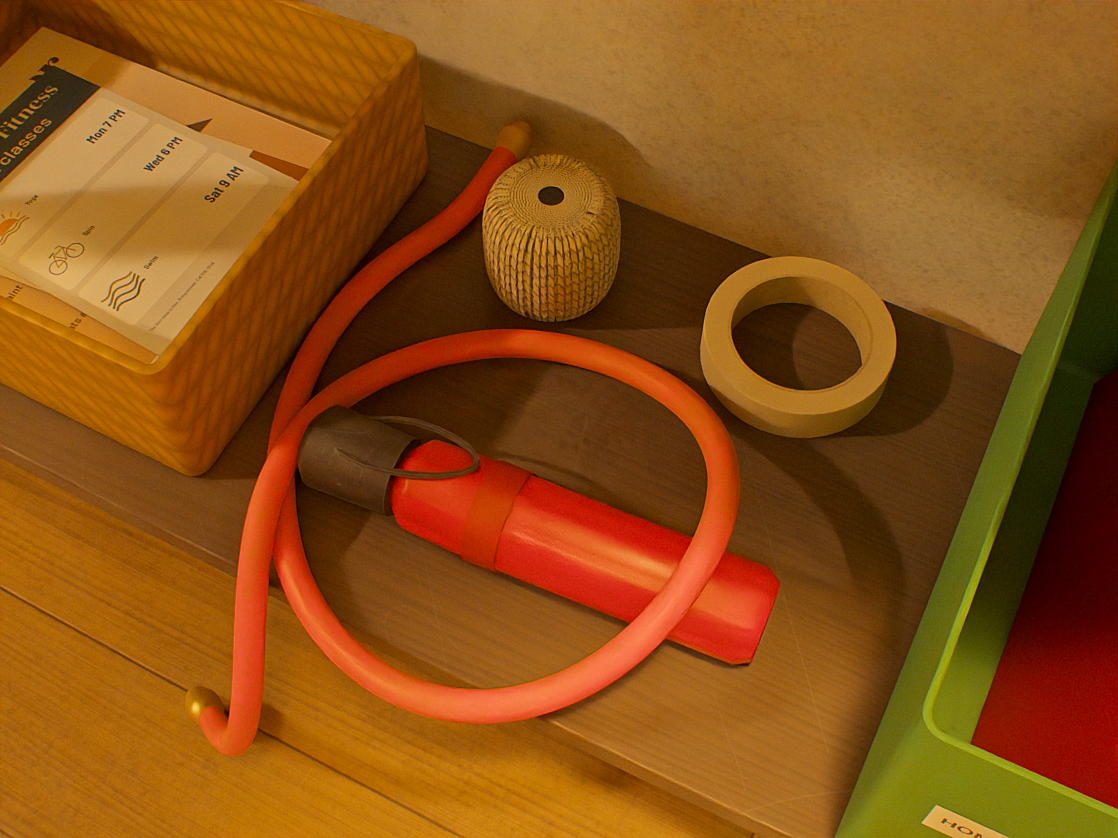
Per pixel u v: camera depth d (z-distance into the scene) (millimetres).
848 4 656
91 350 628
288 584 657
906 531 689
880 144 718
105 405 677
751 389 707
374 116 720
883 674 648
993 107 662
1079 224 694
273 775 792
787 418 705
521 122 817
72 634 839
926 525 691
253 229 773
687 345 751
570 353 730
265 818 778
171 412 650
